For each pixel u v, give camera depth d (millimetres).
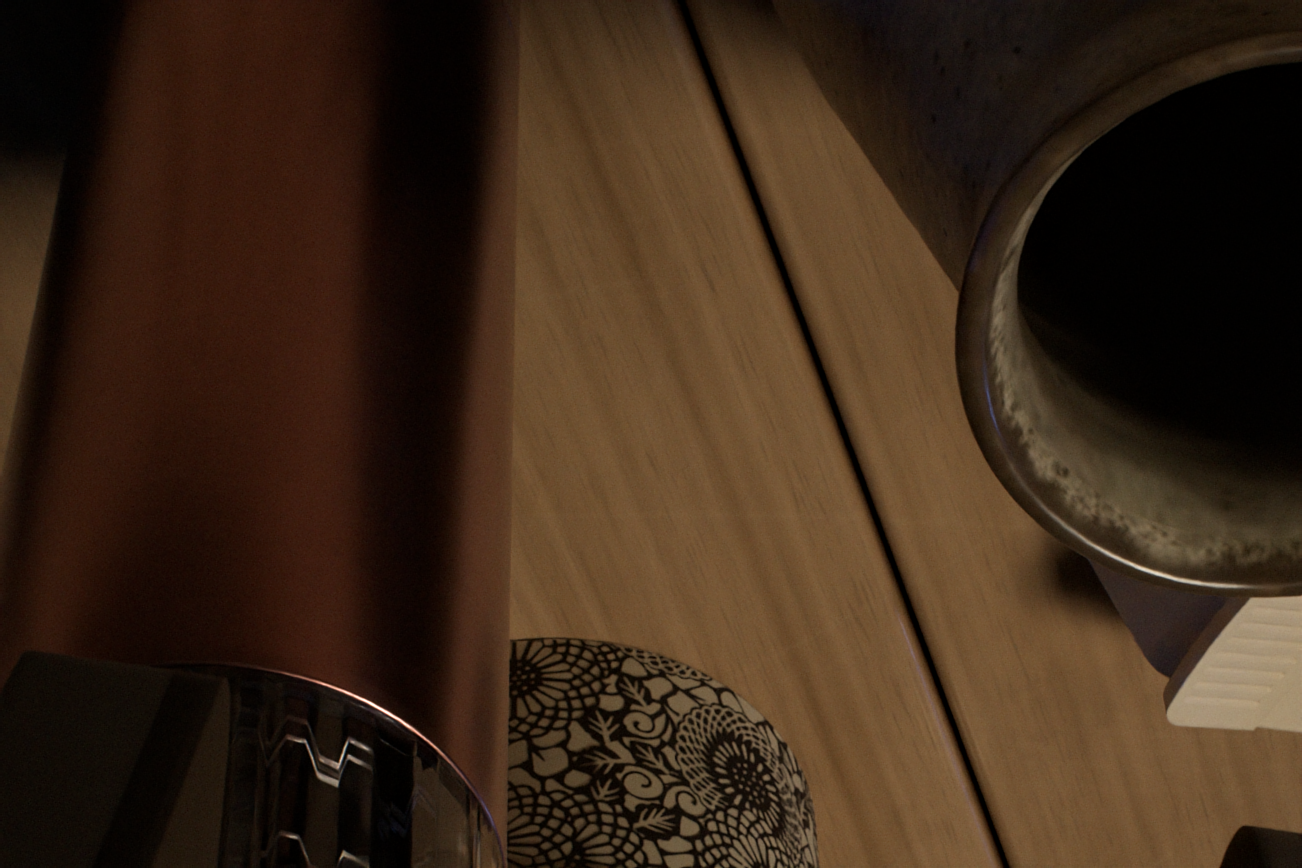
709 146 427
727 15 414
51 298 334
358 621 289
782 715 490
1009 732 495
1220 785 505
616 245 435
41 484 306
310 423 305
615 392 451
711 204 432
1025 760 499
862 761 497
